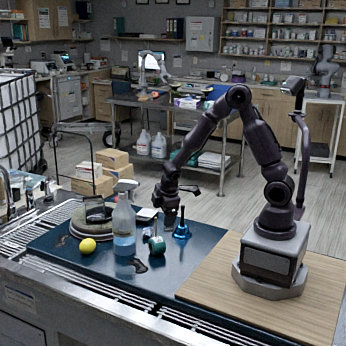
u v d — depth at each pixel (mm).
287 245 1137
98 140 6004
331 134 5232
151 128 6730
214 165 4166
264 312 1127
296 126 5412
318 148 4760
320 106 5183
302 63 5686
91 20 7001
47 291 1278
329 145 5289
